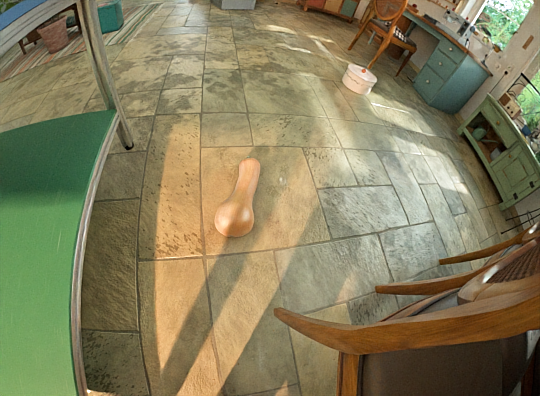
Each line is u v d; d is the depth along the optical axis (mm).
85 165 494
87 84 977
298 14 2422
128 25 1496
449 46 1288
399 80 1881
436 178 1167
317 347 603
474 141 1496
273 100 1149
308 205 857
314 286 705
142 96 988
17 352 203
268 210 811
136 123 890
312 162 974
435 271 829
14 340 215
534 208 1061
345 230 836
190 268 654
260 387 511
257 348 574
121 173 756
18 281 294
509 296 83
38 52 1153
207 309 604
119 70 1083
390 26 1449
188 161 845
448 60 1359
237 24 1739
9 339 208
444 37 1298
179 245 681
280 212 817
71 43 1251
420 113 1590
